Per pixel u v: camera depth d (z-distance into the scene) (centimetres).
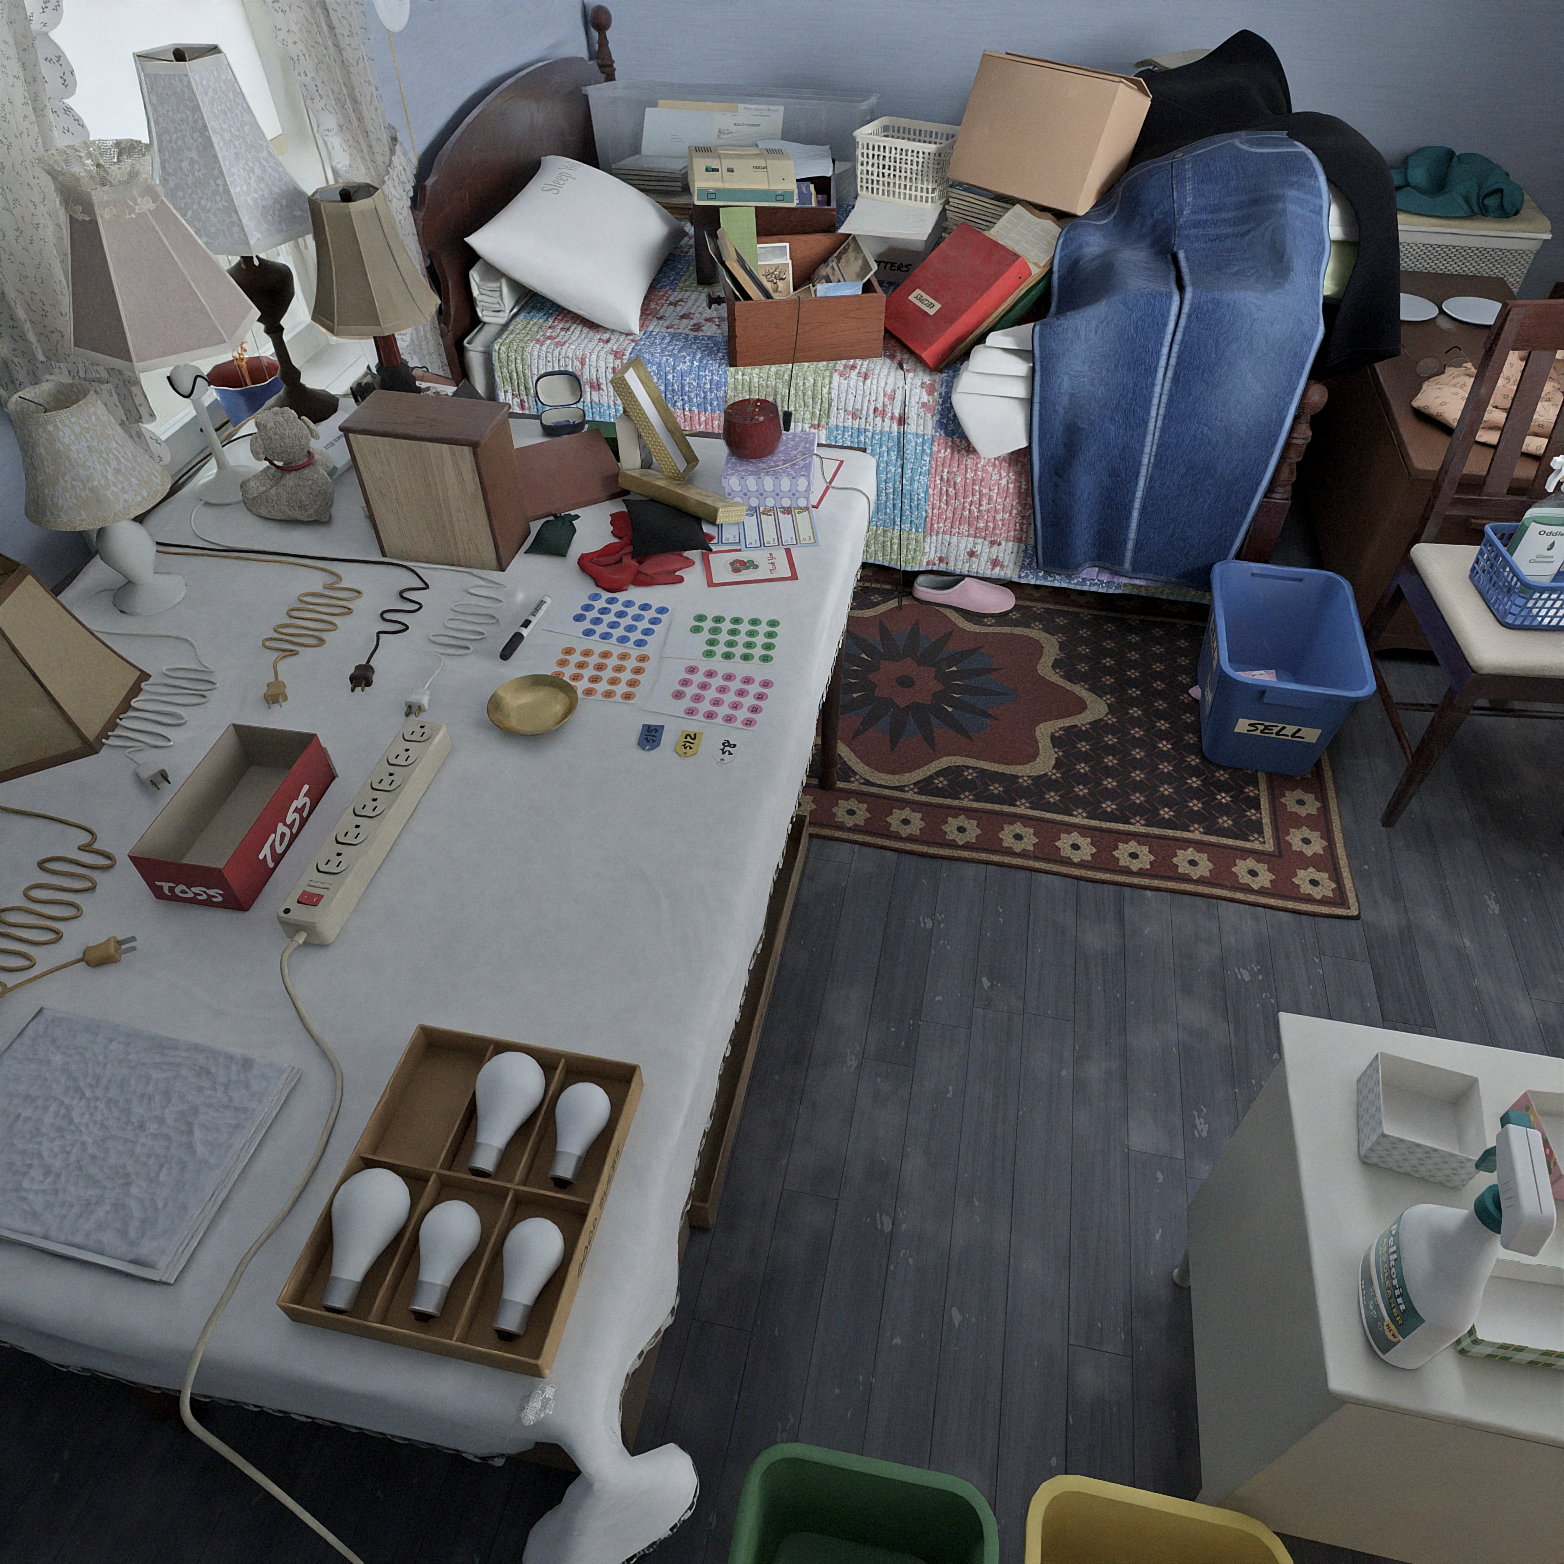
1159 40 309.8
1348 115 313.2
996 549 265.3
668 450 170.7
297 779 118.0
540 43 307.2
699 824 120.7
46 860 116.6
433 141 259.7
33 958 107.5
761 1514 125.5
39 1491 143.1
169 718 133.1
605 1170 88.9
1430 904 211.6
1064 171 243.4
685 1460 87.7
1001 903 211.7
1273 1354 113.3
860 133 276.1
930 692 254.8
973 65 322.9
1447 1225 87.4
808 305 242.0
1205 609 277.7
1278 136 225.2
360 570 155.4
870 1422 148.6
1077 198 242.8
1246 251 221.9
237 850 109.0
